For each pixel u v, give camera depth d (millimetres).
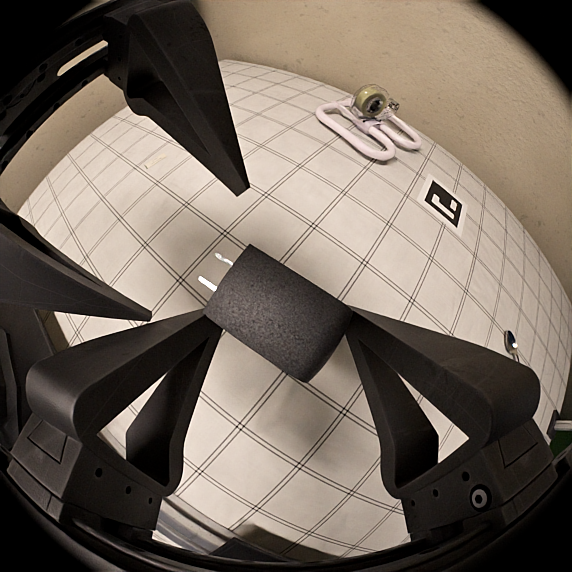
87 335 214
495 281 278
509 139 257
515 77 135
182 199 280
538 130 179
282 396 215
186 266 251
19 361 146
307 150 323
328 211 286
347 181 307
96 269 241
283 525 163
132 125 342
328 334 74
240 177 68
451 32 153
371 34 264
